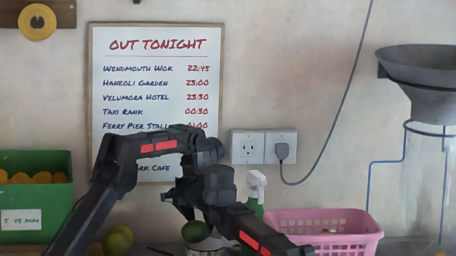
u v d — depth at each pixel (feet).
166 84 9.430
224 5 9.390
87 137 9.483
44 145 9.441
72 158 9.507
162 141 8.475
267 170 9.813
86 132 9.471
